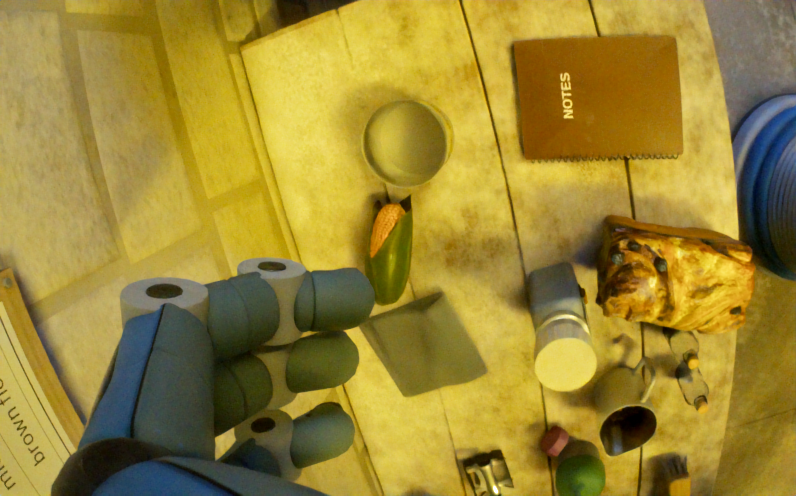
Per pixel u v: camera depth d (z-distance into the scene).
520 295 0.636
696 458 0.636
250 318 0.139
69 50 0.360
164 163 0.479
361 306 0.165
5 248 0.284
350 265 0.693
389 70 0.590
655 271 0.444
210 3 0.591
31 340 0.277
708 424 0.613
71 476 0.052
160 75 0.489
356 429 0.800
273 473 0.163
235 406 0.151
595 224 0.579
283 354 0.171
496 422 0.713
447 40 0.558
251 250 0.615
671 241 0.444
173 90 0.509
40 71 0.324
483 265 0.639
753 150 1.040
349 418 0.190
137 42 0.451
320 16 0.589
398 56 0.581
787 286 1.242
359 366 0.745
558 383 0.454
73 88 0.366
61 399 0.291
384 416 0.766
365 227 0.668
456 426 0.735
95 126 0.391
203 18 0.573
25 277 0.299
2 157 0.287
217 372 0.151
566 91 0.528
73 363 0.330
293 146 0.658
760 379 1.364
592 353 0.434
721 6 1.059
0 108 0.284
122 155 0.421
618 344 0.619
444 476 0.778
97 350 0.358
